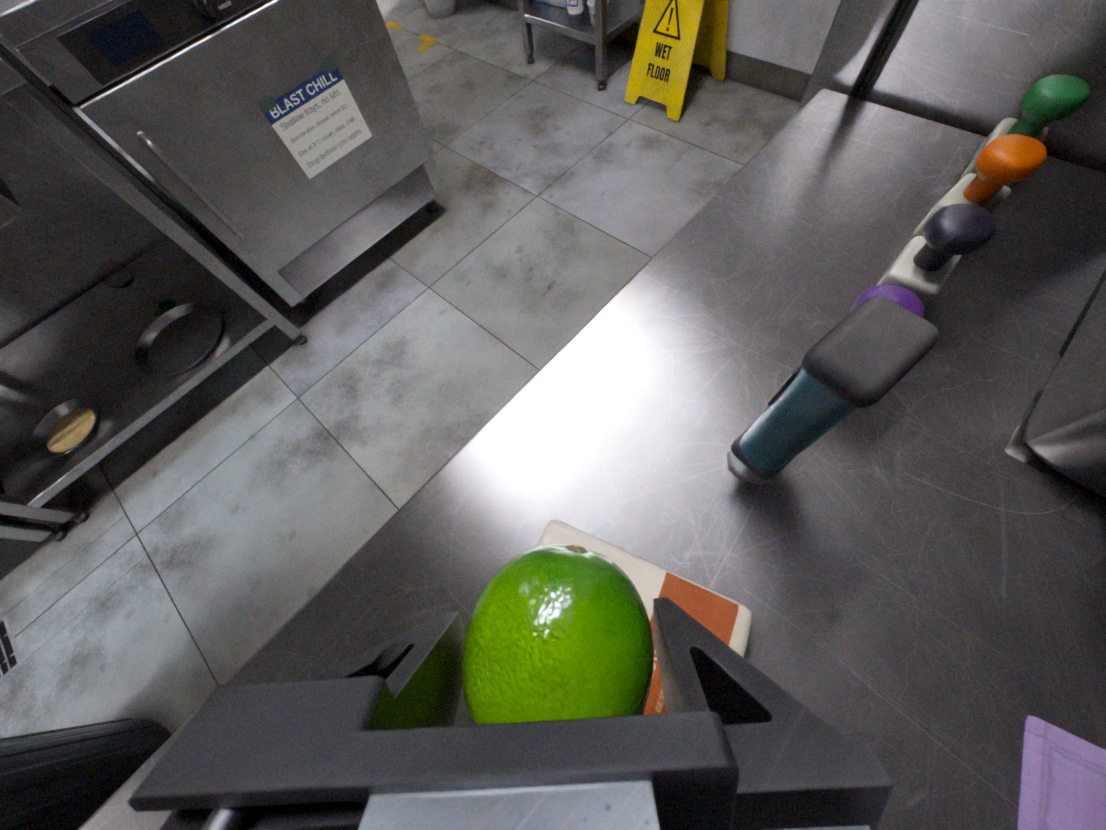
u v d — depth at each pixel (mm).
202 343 1310
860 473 260
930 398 275
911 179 357
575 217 1586
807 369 151
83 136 1252
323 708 67
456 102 2013
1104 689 204
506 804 55
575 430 294
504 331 1395
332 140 1189
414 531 276
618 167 1679
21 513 1133
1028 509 240
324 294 1565
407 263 1584
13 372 1354
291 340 1487
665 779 56
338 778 58
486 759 58
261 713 67
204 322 1349
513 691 91
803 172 375
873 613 228
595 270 1462
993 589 226
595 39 1752
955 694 209
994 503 244
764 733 79
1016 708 204
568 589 100
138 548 1213
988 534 237
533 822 53
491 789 57
